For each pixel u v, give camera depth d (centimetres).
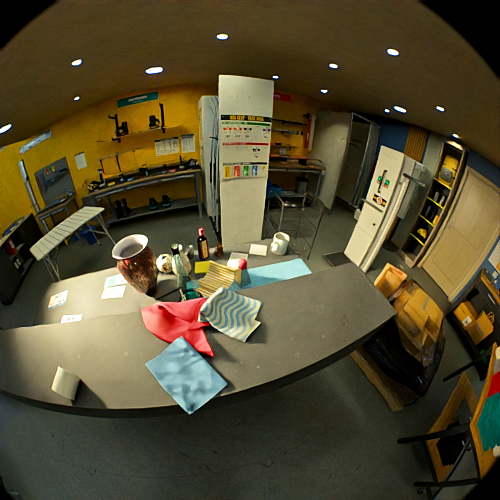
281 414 103.1
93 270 206.7
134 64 79.1
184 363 33.5
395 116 158.0
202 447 83.7
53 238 140.1
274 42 65.6
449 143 90.0
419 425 65.0
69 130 157.0
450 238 158.0
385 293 175.4
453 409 43.3
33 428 45.3
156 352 35.0
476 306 106.6
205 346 35.6
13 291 147.0
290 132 277.4
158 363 33.0
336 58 68.4
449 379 83.5
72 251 239.6
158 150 252.0
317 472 64.2
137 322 40.1
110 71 74.3
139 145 233.8
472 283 109.8
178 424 95.1
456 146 81.0
